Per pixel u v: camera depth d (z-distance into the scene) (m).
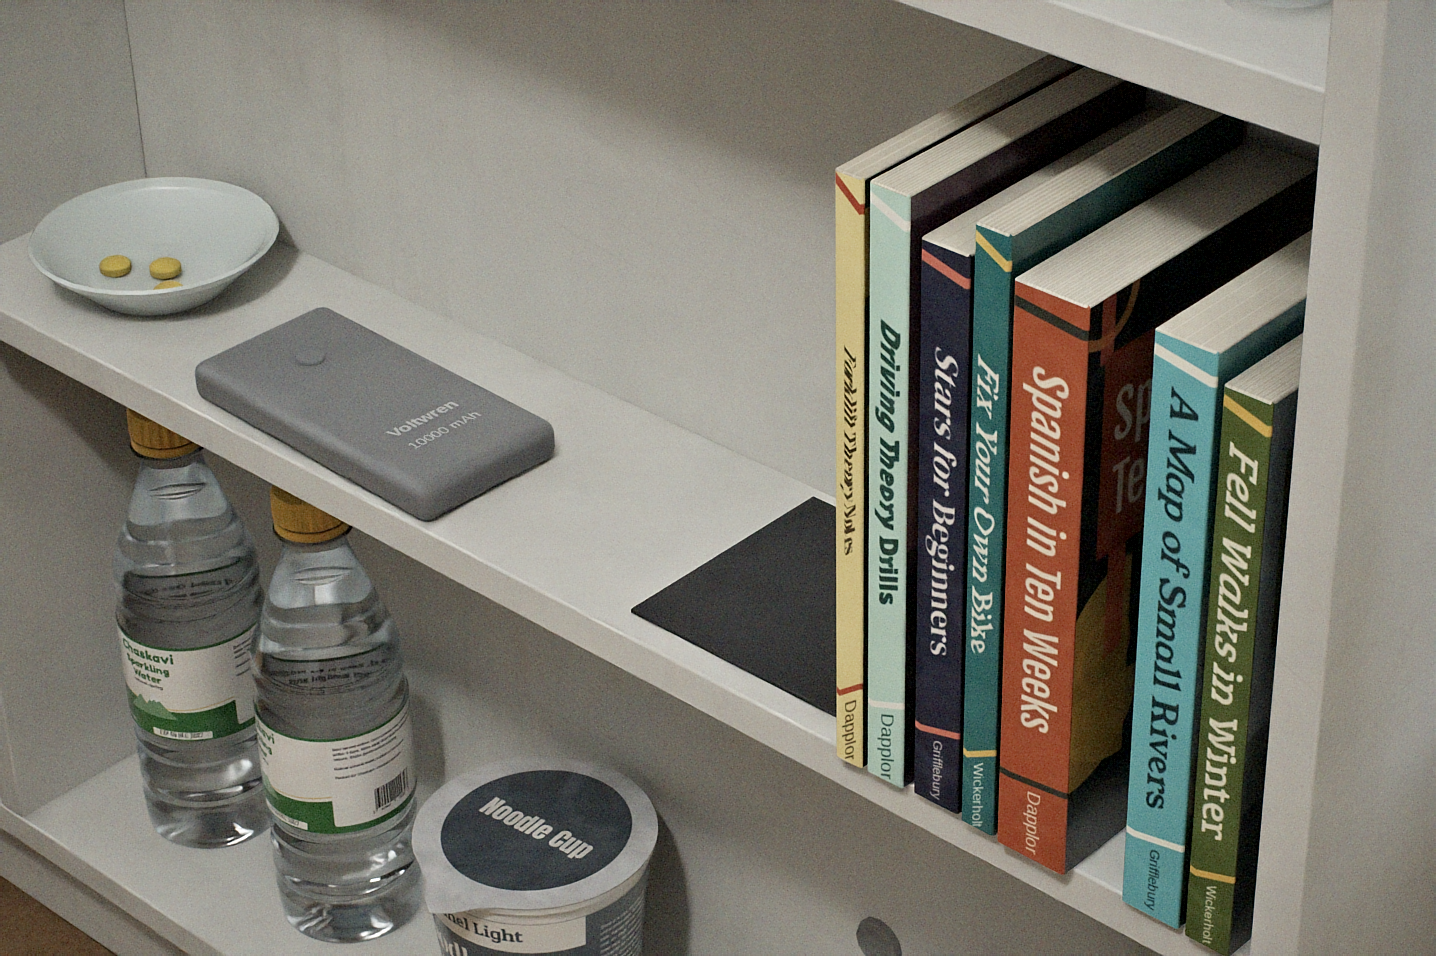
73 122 1.360
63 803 1.492
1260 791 0.933
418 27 1.229
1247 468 0.871
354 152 1.290
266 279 1.323
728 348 1.182
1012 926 1.207
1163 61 0.838
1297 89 0.812
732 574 1.131
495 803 1.311
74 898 1.521
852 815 1.246
